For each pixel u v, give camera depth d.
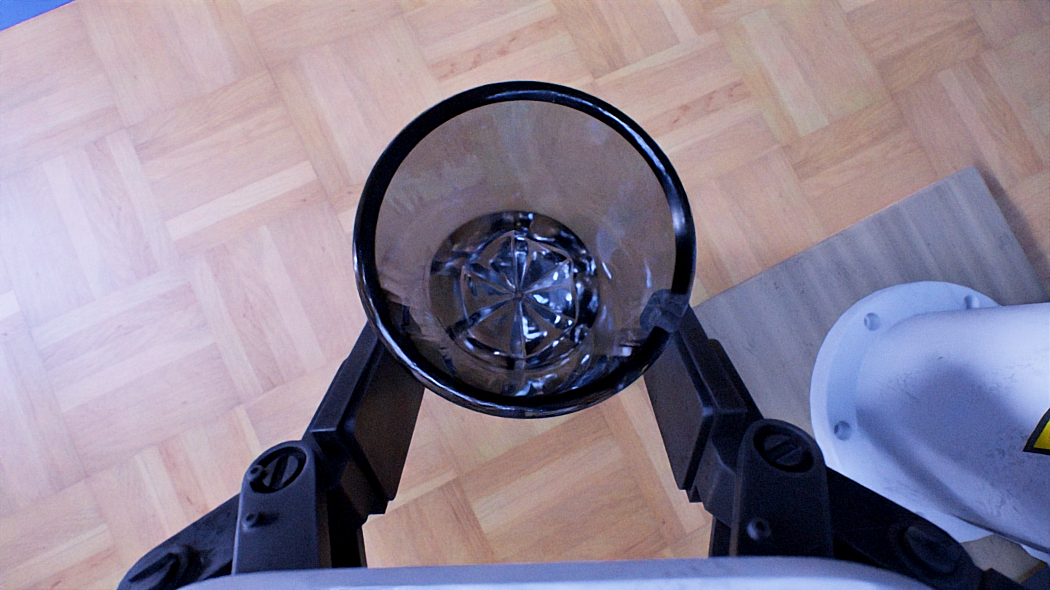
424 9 0.215
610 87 0.217
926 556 0.055
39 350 0.188
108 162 0.199
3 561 0.178
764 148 0.218
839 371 0.189
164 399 0.189
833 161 0.220
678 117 0.217
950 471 0.148
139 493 0.185
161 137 0.201
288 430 0.191
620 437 0.199
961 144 0.225
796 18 0.227
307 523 0.062
